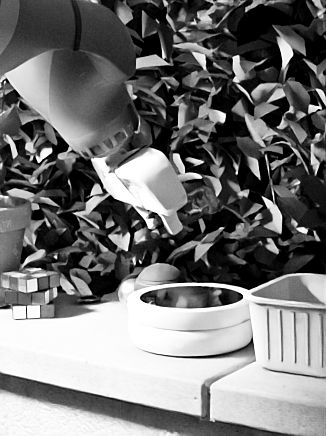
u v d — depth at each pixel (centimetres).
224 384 105.8
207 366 112.2
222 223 172.4
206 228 174.6
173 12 157.9
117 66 124.0
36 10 115.2
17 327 132.3
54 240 180.9
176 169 166.7
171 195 127.5
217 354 116.8
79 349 121.0
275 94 151.1
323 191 146.2
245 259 170.3
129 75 126.6
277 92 151.3
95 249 179.4
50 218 180.4
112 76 125.2
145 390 112.0
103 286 185.7
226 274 154.1
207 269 167.7
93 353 119.1
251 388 103.9
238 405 104.4
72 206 179.4
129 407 117.6
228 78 156.6
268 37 155.2
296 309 105.5
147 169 127.1
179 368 111.9
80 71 124.3
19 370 124.1
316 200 147.3
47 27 116.0
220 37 154.1
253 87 156.2
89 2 123.4
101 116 128.2
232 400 104.8
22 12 113.3
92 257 176.4
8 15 111.2
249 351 117.5
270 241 156.7
